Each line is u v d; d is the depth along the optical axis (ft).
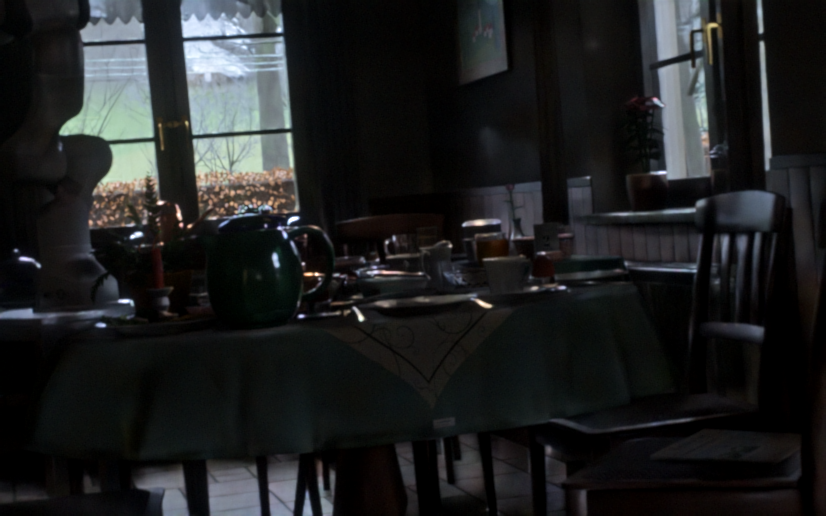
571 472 16.641
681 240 14.498
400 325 8.657
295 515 15.262
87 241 11.628
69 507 8.980
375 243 18.985
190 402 8.621
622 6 16.629
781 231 10.863
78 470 13.484
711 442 9.188
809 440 8.313
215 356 8.635
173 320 9.042
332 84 21.933
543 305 9.069
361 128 21.969
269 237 8.916
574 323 9.177
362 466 9.923
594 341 9.214
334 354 8.595
